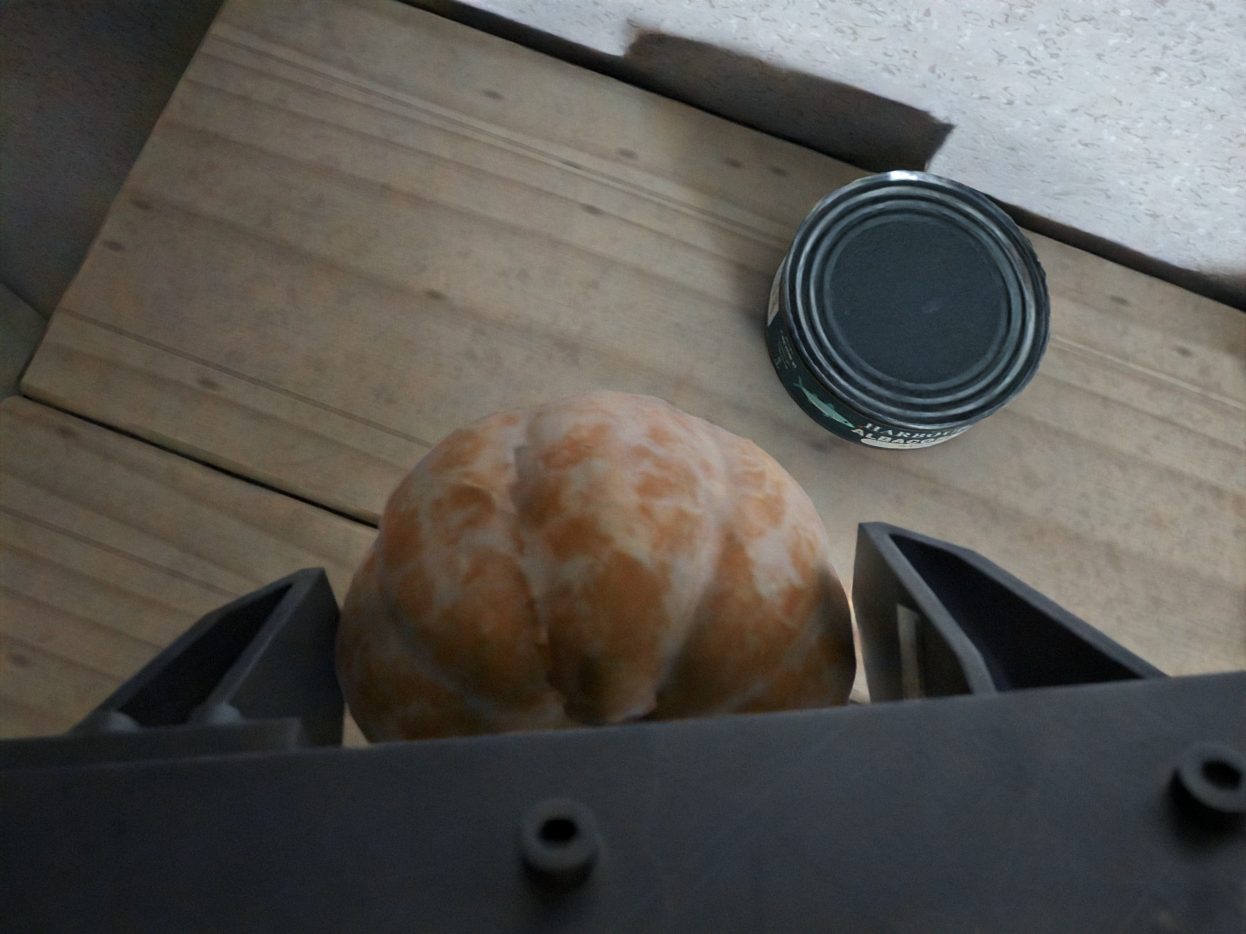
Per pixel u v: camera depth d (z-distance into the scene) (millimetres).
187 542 309
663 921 55
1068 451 339
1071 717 63
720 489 120
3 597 301
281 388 323
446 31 358
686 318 339
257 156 341
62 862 60
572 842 56
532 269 339
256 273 331
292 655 118
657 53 353
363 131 346
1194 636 328
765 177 354
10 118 616
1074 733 62
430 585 113
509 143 349
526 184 346
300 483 316
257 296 330
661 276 342
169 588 306
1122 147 315
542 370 331
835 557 324
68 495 310
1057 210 356
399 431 323
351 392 325
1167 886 54
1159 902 53
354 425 322
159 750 70
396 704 116
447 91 352
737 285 344
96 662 299
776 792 60
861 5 299
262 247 334
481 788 62
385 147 345
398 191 342
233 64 348
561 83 357
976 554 120
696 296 342
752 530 118
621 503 111
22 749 71
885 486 331
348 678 123
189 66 349
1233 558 335
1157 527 335
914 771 61
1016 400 342
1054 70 295
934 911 54
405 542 117
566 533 111
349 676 122
